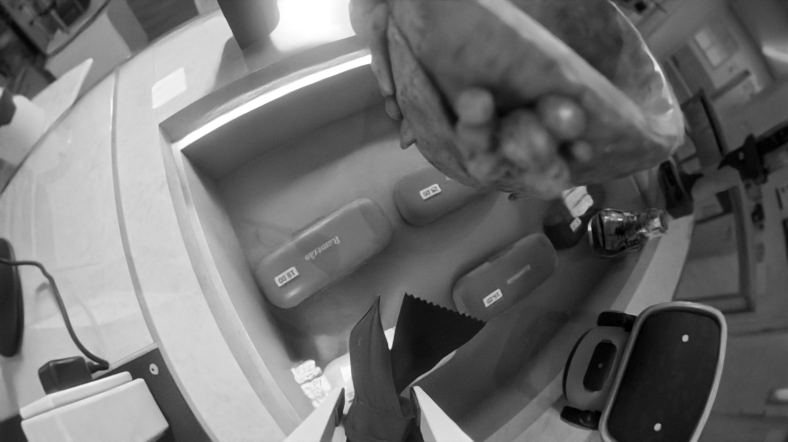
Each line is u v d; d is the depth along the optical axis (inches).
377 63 4.30
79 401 2.28
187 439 4.62
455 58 2.66
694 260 33.33
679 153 69.18
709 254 28.76
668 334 3.52
